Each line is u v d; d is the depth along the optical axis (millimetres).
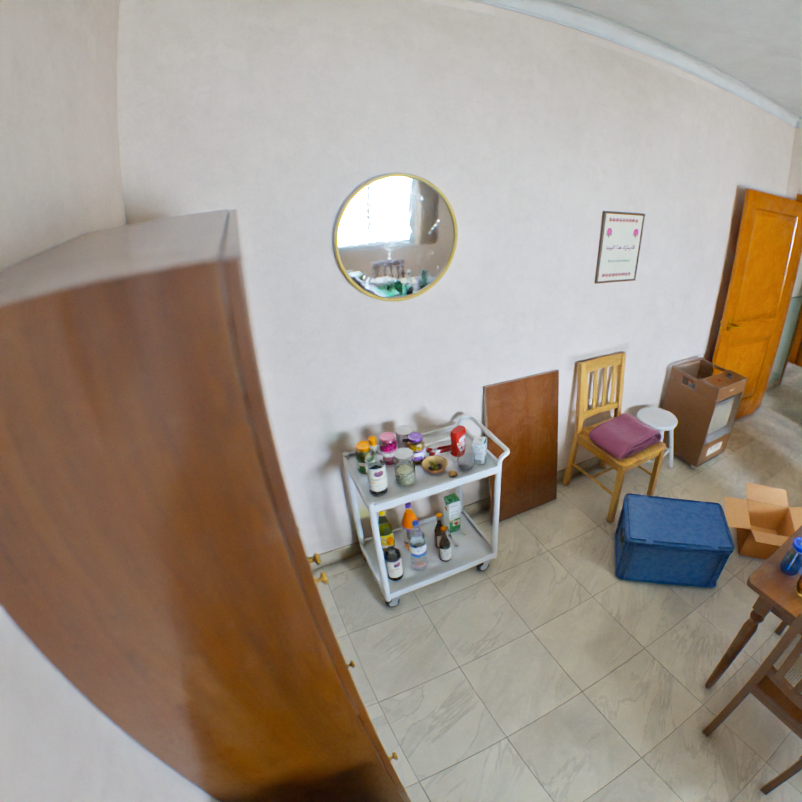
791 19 1294
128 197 1157
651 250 2684
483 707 1641
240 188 1379
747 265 3135
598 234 2397
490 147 1847
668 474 3224
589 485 3082
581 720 1596
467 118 1731
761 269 3244
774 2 1195
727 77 2350
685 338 3286
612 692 1716
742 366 3674
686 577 2256
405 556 2251
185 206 1292
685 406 3201
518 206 2056
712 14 1470
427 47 1499
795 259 3442
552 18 1678
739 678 1732
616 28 1827
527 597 2205
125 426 326
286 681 563
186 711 476
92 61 716
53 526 304
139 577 378
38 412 270
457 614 2083
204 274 323
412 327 2024
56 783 235
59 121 586
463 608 2119
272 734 596
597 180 2237
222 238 443
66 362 275
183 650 441
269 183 1431
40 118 497
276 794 685
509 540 2576
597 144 2138
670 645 1933
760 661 1803
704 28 1654
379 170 1639
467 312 2153
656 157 2390
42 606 312
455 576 2306
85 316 274
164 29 967
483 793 1299
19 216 466
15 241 457
